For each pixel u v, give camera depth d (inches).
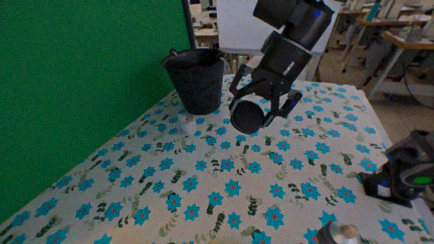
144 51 30.02
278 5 8.22
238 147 23.46
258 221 15.65
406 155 13.75
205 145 24.33
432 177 12.40
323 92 33.62
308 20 8.31
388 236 13.90
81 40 20.71
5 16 14.95
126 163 22.82
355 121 25.78
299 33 8.68
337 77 98.34
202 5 282.26
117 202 18.36
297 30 8.69
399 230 14.17
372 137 22.85
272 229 15.02
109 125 26.64
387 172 15.04
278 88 10.82
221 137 25.42
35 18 16.69
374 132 23.57
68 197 19.37
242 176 19.66
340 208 15.95
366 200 16.34
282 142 23.52
